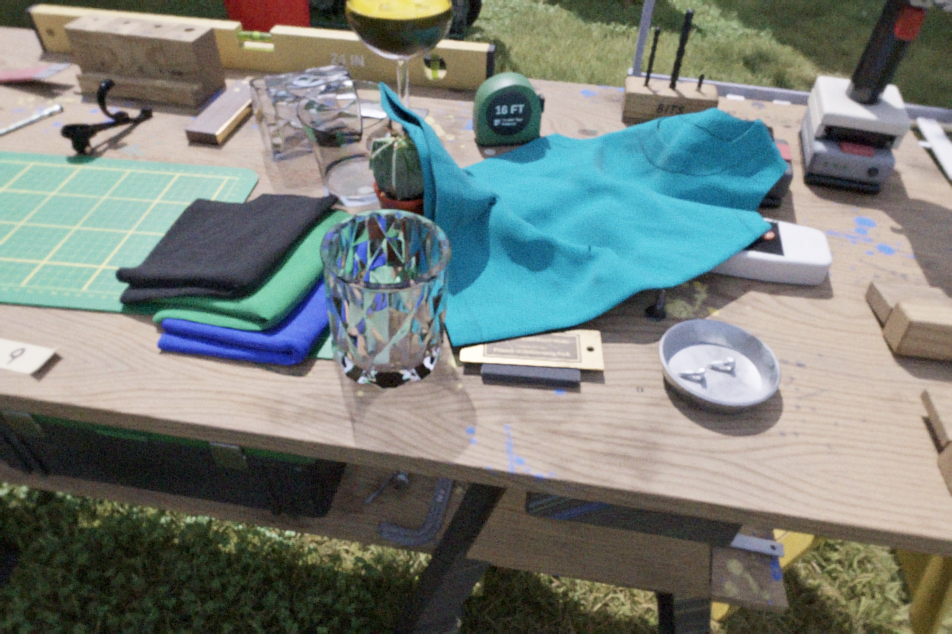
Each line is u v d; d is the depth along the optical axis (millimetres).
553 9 3263
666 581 620
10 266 532
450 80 816
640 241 545
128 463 877
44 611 1057
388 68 816
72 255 545
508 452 417
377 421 431
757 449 425
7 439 885
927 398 439
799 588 1134
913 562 1065
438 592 745
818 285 554
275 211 577
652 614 1069
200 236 551
